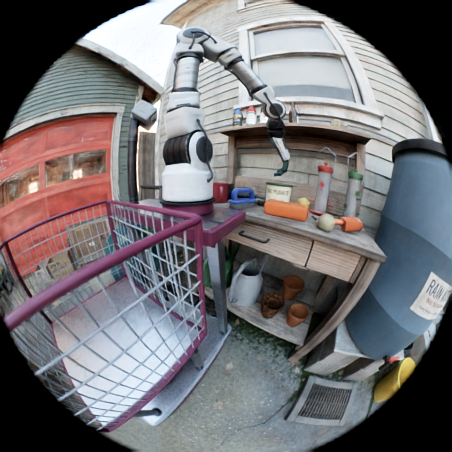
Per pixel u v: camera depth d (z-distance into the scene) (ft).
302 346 1.551
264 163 2.988
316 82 1.525
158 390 0.510
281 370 1.599
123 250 0.364
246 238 1.785
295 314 2.123
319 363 1.221
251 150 3.074
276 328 1.981
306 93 2.508
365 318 0.865
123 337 0.911
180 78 0.661
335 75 1.030
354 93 0.946
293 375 1.419
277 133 1.181
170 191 1.086
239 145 3.004
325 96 2.151
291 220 1.469
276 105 0.926
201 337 1.137
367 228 1.816
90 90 1.827
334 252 1.112
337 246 1.009
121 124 4.259
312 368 1.320
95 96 2.281
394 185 0.707
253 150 3.042
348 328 1.134
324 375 1.132
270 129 1.209
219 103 3.112
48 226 2.775
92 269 0.259
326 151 1.865
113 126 4.054
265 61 1.904
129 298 1.447
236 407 0.938
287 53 1.230
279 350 2.070
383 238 0.929
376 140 1.113
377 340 0.507
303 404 0.661
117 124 4.053
